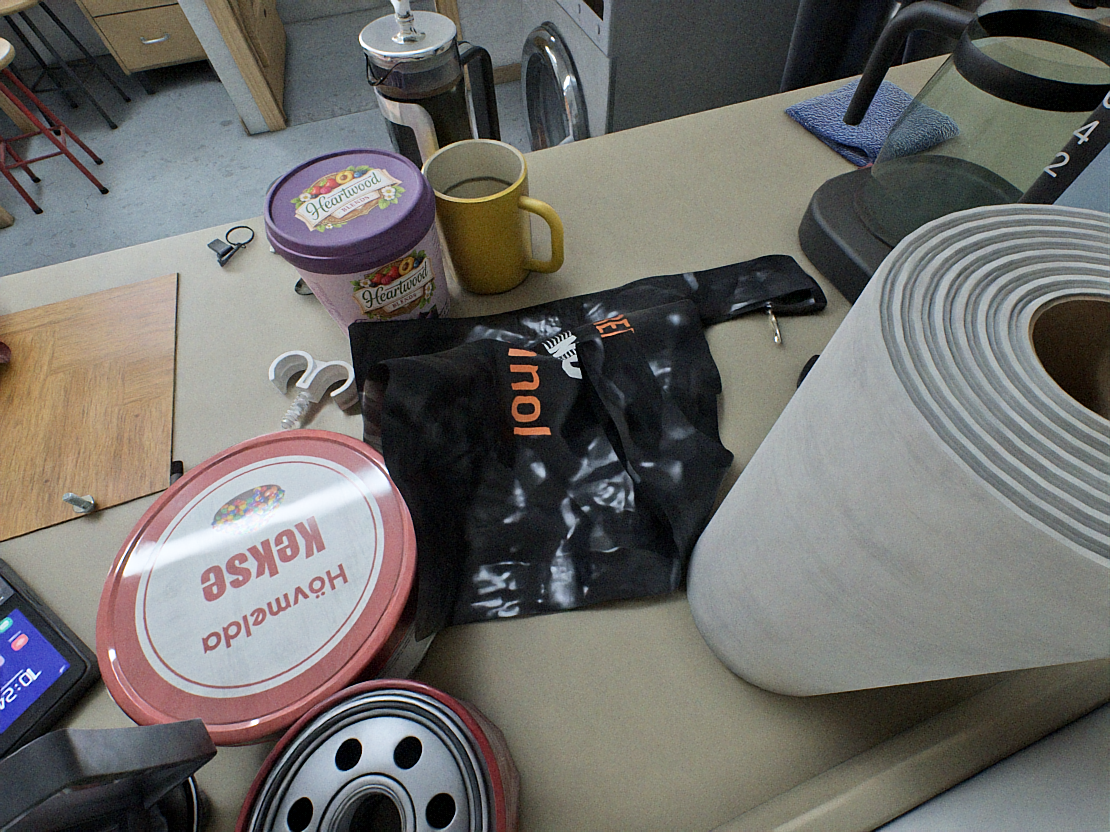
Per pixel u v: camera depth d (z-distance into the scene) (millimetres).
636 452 331
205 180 2053
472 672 288
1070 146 257
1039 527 92
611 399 340
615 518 320
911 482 111
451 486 316
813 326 417
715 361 400
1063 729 229
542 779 261
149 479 354
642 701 279
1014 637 119
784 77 1149
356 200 337
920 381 110
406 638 258
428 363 297
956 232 135
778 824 215
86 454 365
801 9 1040
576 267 459
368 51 361
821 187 451
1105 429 103
